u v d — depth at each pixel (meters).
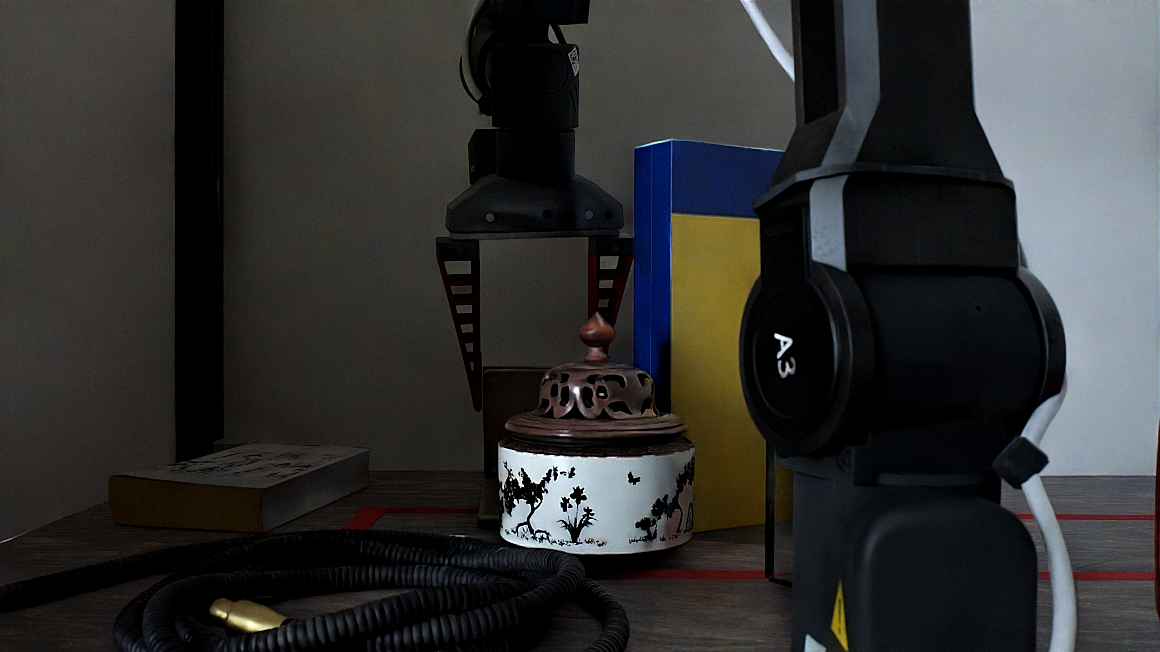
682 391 0.628
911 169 0.309
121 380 0.748
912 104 0.315
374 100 0.866
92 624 0.443
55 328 0.655
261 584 0.471
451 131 0.865
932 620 0.279
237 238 0.870
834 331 0.294
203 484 0.636
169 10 0.827
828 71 0.323
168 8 0.825
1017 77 0.855
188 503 0.636
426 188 0.866
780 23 0.858
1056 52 0.854
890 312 0.299
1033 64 0.854
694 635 0.434
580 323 0.866
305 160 0.868
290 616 0.458
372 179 0.867
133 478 0.643
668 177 0.623
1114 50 0.853
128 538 0.609
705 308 0.635
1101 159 0.855
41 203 0.637
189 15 0.839
